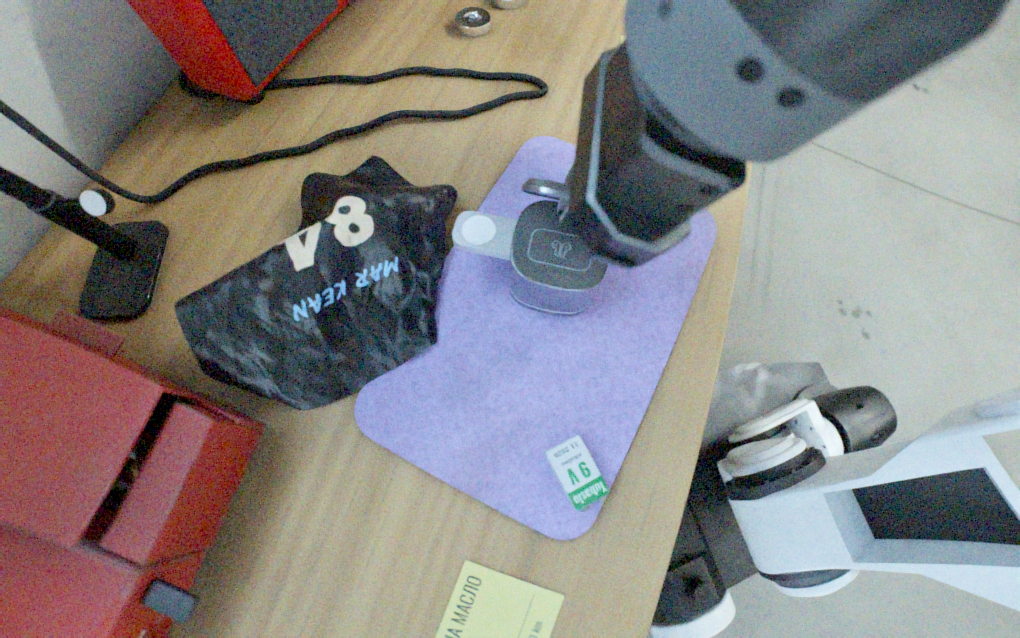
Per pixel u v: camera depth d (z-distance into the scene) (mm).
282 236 358
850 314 1313
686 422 325
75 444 215
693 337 347
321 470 301
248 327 273
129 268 334
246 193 370
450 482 301
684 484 311
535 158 390
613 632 276
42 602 202
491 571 285
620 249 203
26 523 202
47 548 210
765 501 520
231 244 354
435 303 334
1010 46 1830
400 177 379
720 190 173
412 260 336
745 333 1272
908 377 1254
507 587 282
